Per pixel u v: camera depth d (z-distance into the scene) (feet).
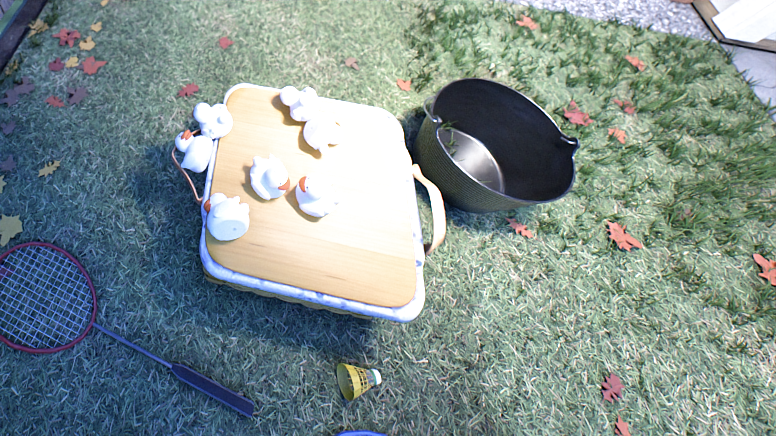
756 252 3.685
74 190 3.815
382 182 3.149
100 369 3.021
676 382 3.090
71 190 3.814
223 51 4.880
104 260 3.464
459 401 2.979
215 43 4.951
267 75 4.689
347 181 3.144
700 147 4.314
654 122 4.470
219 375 3.023
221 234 2.761
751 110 4.491
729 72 4.949
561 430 2.901
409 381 3.039
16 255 3.437
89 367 3.025
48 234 3.574
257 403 2.934
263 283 2.725
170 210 3.734
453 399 2.985
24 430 2.806
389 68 4.810
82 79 4.570
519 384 3.026
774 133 4.449
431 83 4.699
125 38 4.951
